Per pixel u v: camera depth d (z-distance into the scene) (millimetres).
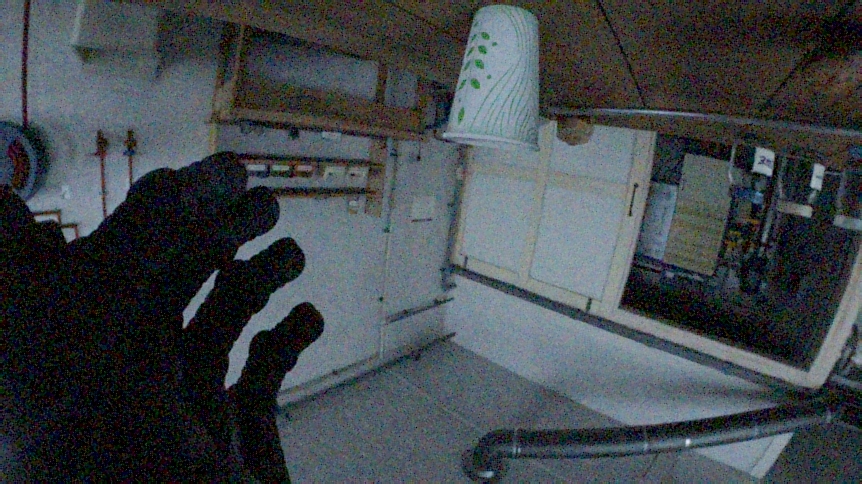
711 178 2620
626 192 2167
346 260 2387
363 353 2765
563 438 1697
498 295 3090
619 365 2377
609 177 2257
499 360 3177
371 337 2794
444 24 258
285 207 1911
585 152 2354
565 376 2713
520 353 3009
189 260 73
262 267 92
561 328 2710
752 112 263
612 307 2321
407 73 2331
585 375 2584
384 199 2517
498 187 2914
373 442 2031
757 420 1316
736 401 1730
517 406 2572
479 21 217
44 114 800
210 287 1644
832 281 1348
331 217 2193
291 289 2082
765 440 1548
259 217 85
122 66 993
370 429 2149
